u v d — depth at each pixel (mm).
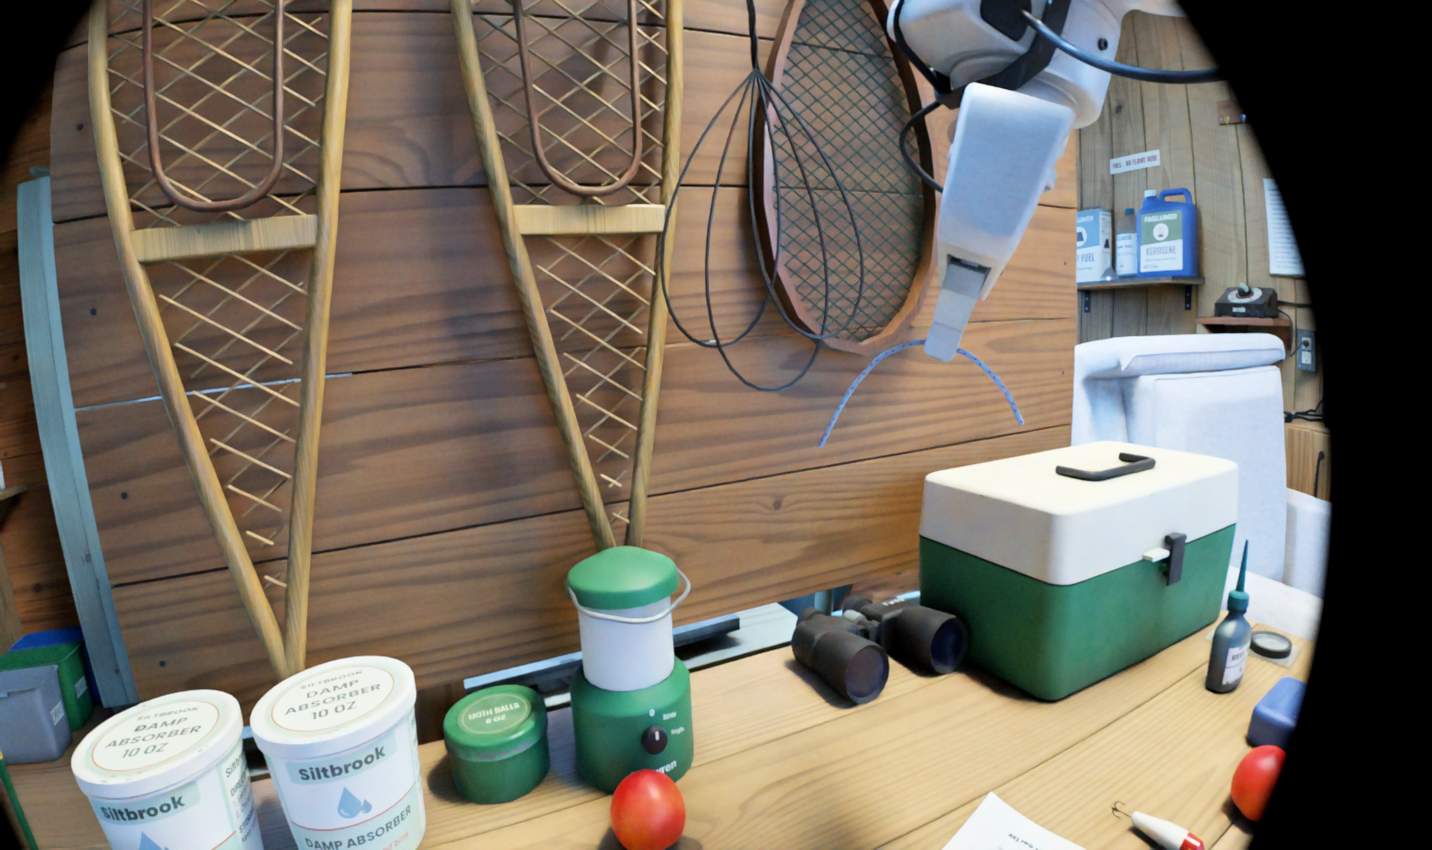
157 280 460
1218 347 1109
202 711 425
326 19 471
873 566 760
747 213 629
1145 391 1052
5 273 1968
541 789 519
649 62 570
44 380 1784
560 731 599
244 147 467
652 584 485
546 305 574
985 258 273
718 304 633
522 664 621
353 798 405
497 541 593
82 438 456
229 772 400
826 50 631
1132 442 1089
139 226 448
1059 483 603
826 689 630
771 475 695
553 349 537
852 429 717
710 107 597
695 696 640
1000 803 437
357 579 553
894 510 758
